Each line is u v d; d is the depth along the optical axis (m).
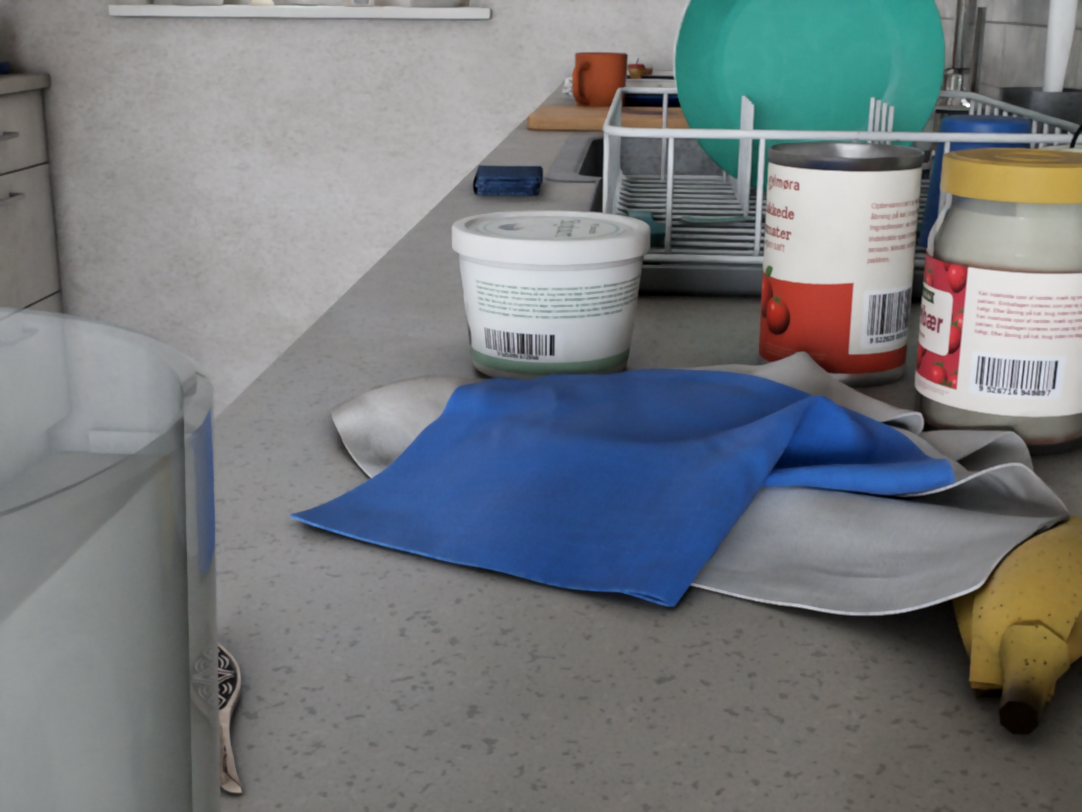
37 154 3.134
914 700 0.367
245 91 3.119
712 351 0.726
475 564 0.447
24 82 3.014
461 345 0.734
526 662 0.386
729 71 1.111
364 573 0.445
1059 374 0.549
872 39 1.096
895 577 0.424
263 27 3.076
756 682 0.376
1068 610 0.373
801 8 1.094
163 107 3.144
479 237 0.641
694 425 0.542
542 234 0.656
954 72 1.540
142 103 3.145
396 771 0.332
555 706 0.362
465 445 0.531
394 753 0.339
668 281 0.852
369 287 0.878
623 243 0.642
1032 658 0.355
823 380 0.589
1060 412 0.554
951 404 0.567
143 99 3.142
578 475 0.488
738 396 0.570
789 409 0.504
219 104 3.132
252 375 3.309
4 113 2.968
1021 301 0.541
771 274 0.669
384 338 0.748
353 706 0.362
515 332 0.650
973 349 0.555
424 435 0.548
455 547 0.459
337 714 0.358
